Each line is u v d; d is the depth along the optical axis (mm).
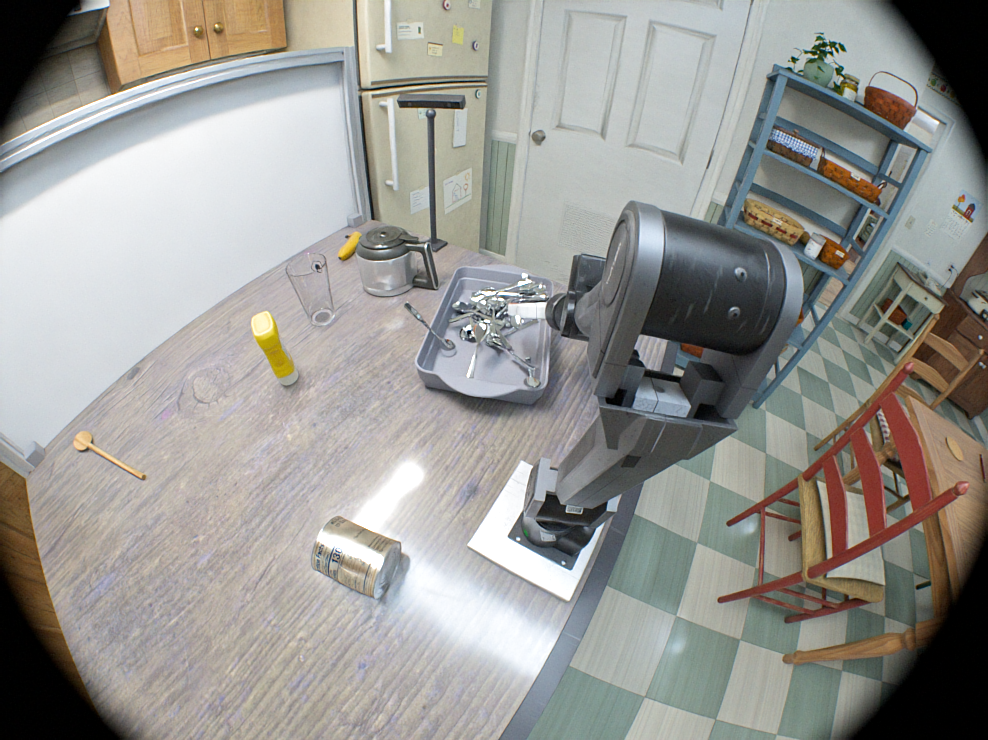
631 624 893
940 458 488
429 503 475
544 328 711
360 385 621
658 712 663
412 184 1330
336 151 904
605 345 147
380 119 1025
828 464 701
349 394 605
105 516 356
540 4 1175
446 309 734
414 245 756
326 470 496
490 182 2002
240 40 748
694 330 131
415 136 1207
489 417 590
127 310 548
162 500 408
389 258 740
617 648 838
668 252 119
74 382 458
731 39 890
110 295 499
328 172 918
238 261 786
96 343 494
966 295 1328
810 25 655
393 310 778
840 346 2023
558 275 2165
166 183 526
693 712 642
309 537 418
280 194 813
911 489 365
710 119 1165
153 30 493
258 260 843
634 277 122
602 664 803
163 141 475
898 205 676
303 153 812
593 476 208
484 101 1449
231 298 791
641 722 647
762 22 760
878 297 1986
